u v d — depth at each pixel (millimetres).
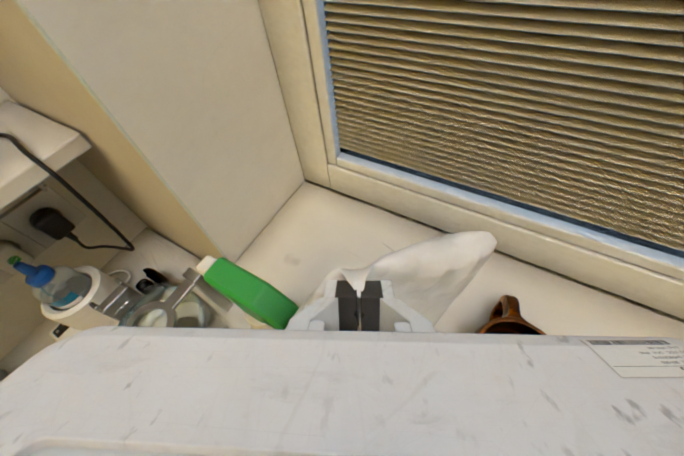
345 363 80
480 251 155
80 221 526
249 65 361
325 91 386
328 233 487
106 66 240
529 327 312
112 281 491
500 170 342
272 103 419
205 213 387
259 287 241
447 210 425
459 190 407
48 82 273
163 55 274
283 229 503
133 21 245
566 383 71
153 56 267
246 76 363
